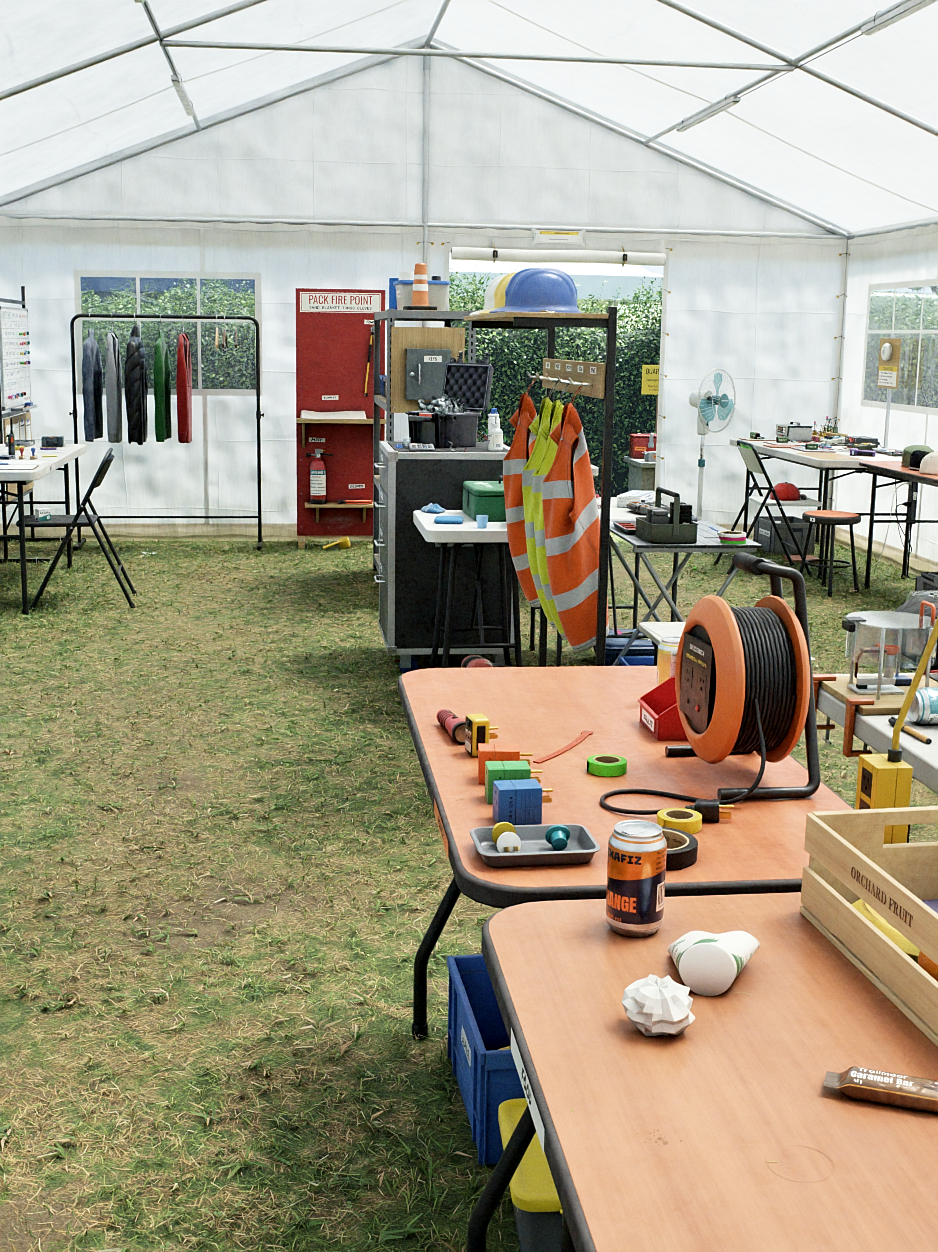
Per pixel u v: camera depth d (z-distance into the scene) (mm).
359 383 9718
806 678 2096
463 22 8832
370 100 9574
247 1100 2679
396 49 6652
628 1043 1379
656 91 8565
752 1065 1340
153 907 3579
